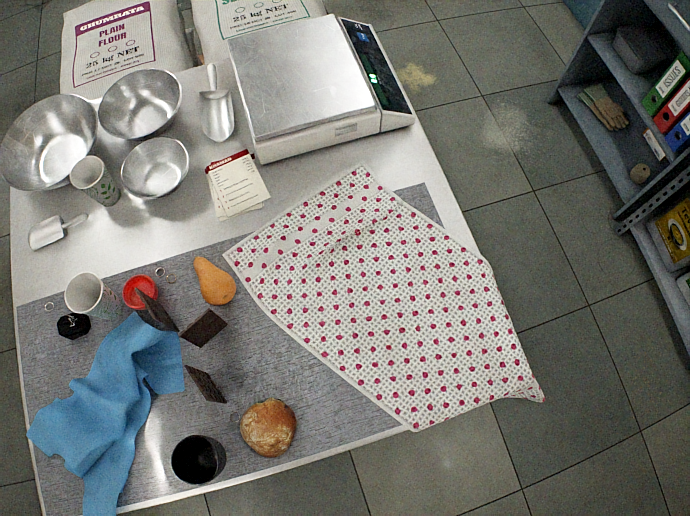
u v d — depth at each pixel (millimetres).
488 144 2020
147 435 796
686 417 1598
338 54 974
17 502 1469
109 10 1397
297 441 798
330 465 1559
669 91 1409
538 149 2015
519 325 1736
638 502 1491
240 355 851
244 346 857
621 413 1613
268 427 747
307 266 893
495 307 882
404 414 813
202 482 685
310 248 923
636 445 1568
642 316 1746
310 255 916
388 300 887
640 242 1741
